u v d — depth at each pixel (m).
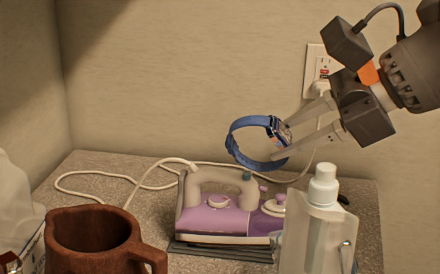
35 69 1.056
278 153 0.780
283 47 1.056
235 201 0.933
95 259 0.635
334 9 1.006
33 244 0.763
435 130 1.076
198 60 1.100
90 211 0.717
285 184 1.108
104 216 0.722
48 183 1.096
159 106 1.162
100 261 0.638
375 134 0.724
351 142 1.120
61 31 1.125
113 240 0.742
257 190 0.896
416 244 1.201
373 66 0.719
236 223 0.893
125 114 1.186
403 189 1.147
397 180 1.140
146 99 1.161
